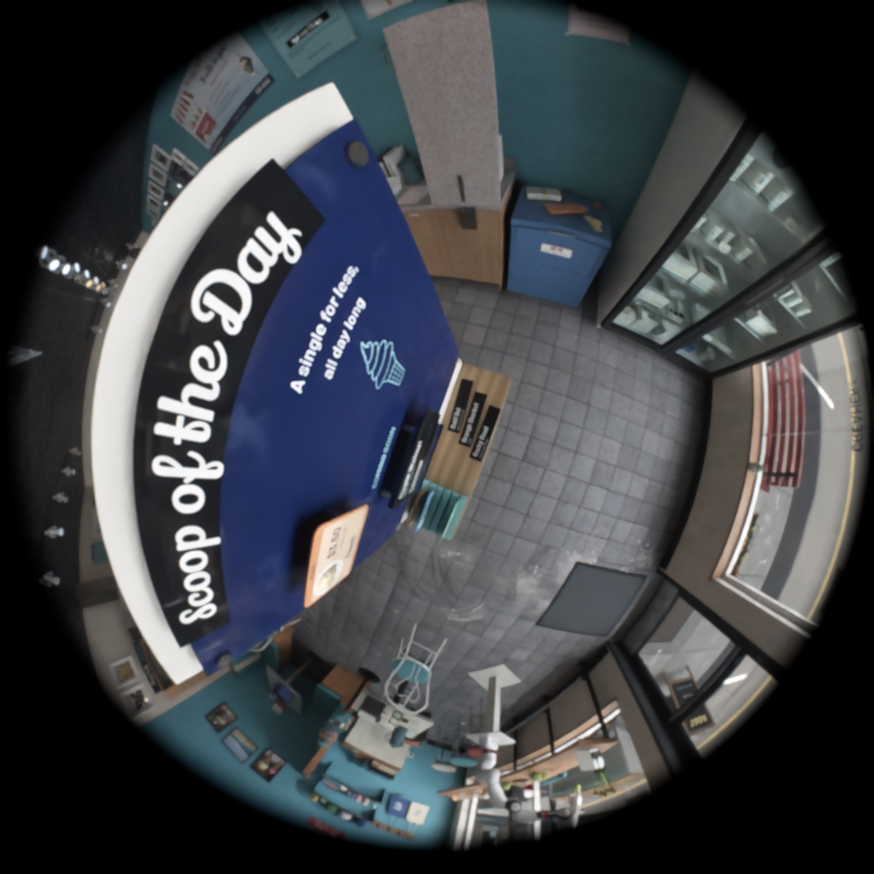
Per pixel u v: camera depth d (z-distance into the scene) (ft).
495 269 4.808
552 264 3.870
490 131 1.443
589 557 4.123
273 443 0.475
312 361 0.528
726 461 2.390
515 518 4.841
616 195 2.324
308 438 0.601
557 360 5.044
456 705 3.935
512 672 3.876
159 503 0.183
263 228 0.240
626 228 2.810
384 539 1.653
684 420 3.754
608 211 2.559
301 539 0.657
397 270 0.710
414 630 4.670
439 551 5.205
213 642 0.230
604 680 2.251
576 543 4.301
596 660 3.071
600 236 2.579
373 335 0.744
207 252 0.173
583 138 1.495
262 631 0.445
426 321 1.109
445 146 1.860
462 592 4.858
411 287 0.847
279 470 0.513
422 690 4.403
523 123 1.686
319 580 0.650
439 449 2.477
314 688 4.902
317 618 5.958
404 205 3.418
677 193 0.953
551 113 1.263
